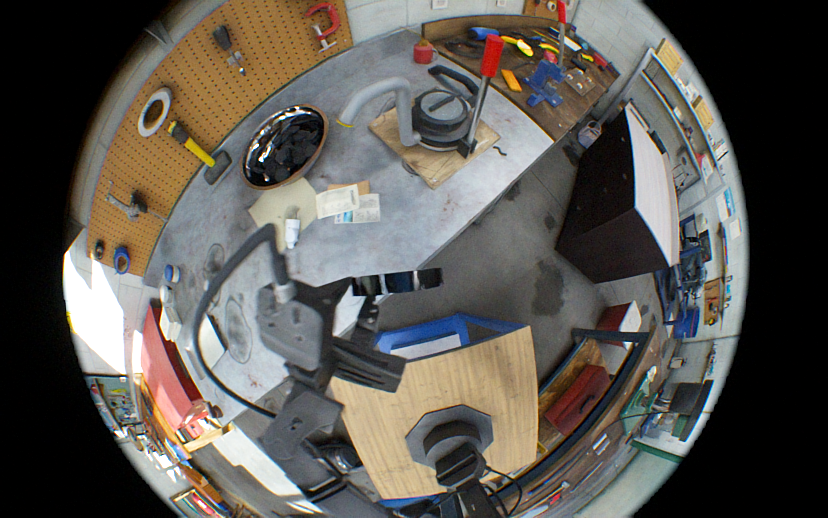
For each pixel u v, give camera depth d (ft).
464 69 2.262
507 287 4.740
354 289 0.881
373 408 1.603
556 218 4.962
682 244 2.832
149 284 1.671
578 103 2.210
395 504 2.991
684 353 2.828
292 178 1.744
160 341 1.653
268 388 1.723
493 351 1.659
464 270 4.822
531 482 1.567
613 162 3.013
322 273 1.892
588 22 1.818
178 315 1.838
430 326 4.181
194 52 0.497
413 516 2.328
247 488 3.413
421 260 1.891
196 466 3.054
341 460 3.395
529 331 1.672
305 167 1.757
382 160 2.043
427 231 1.928
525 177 5.141
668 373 3.532
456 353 1.666
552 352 4.453
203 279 1.906
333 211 1.950
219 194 2.063
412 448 1.500
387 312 4.722
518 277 4.767
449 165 1.957
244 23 0.681
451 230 1.925
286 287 0.401
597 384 3.034
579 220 3.973
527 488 1.488
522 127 2.096
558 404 3.472
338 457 3.434
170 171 1.277
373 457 1.510
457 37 2.432
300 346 0.439
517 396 1.580
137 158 0.672
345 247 1.922
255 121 1.880
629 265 3.049
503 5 1.888
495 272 4.798
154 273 1.724
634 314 3.394
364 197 1.933
